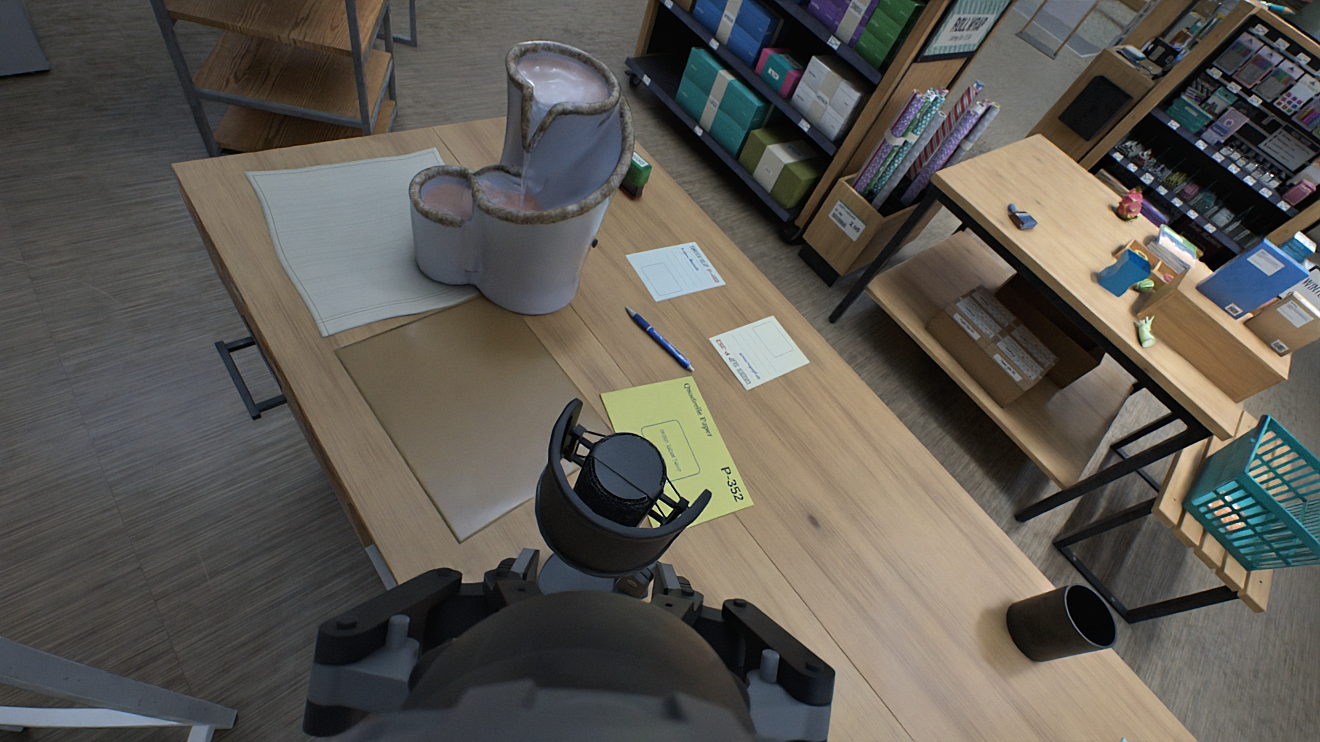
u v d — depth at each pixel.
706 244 0.973
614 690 0.077
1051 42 6.873
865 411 0.870
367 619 0.143
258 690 1.131
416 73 2.429
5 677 0.522
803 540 0.706
